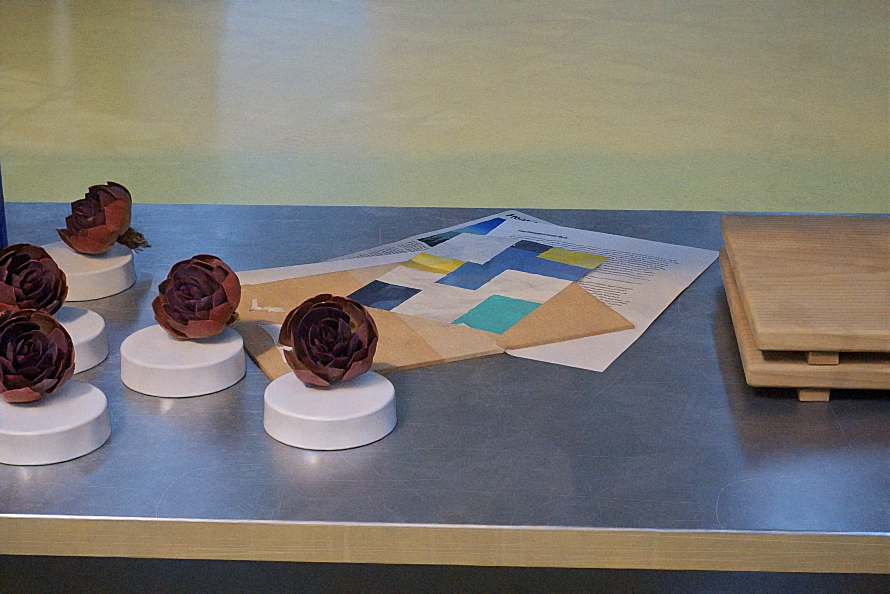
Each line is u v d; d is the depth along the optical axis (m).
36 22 3.583
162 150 2.727
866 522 1.114
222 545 1.125
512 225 1.649
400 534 1.116
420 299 1.462
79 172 2.621
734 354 1.366
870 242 1.428
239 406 1.278
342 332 1.257
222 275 1.315
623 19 3.596
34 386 1.207
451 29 3.511
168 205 1.710
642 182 2.571
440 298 1.464
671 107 2.959
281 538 1.121
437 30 3.503
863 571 1.111
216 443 1.221
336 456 1.202
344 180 2.582
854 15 3.635
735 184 2.562
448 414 1.265
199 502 1.140
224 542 1.124
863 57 3.292
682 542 1.109
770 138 2.785
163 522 1.121
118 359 1.358
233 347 1.318
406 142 2.765
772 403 1.282
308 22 3.573
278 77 3.152
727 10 3.678
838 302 1.304
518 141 2.770
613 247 1.592
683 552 1.112
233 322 1.419
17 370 1.232
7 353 1.215
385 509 1.131
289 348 1.364
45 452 1.188
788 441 1.223
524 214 1.681
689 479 1.170
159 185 2.561
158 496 1.148
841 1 3.766
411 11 3.670
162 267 1.549
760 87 3.083
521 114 2.918
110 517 1.123
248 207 1.704
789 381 1.273
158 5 3.733
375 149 2.730
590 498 1.145
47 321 1.236
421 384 1.314
